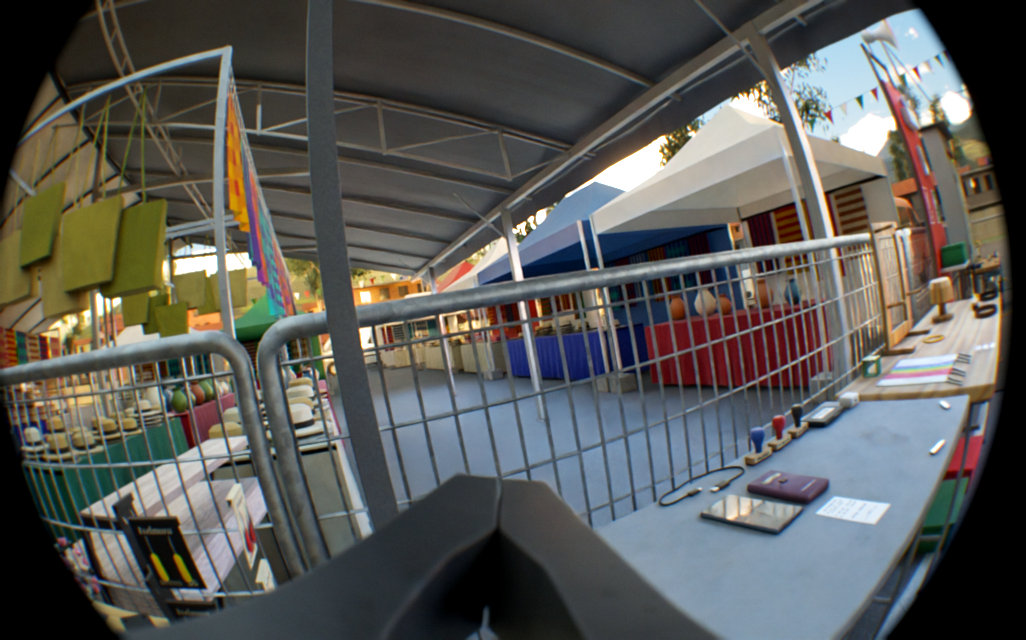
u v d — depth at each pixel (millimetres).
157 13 1840
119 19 1684
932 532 766
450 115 3457
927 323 1298
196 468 966
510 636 68
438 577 60
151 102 2957
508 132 3695
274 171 4346
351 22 2378
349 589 51
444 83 3069
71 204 3971
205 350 590
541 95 3131
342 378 580
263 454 601
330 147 604
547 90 3060
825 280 1874
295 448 632
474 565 69
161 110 3129
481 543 70
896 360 1046
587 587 57
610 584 58
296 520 609
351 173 4787
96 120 2983
